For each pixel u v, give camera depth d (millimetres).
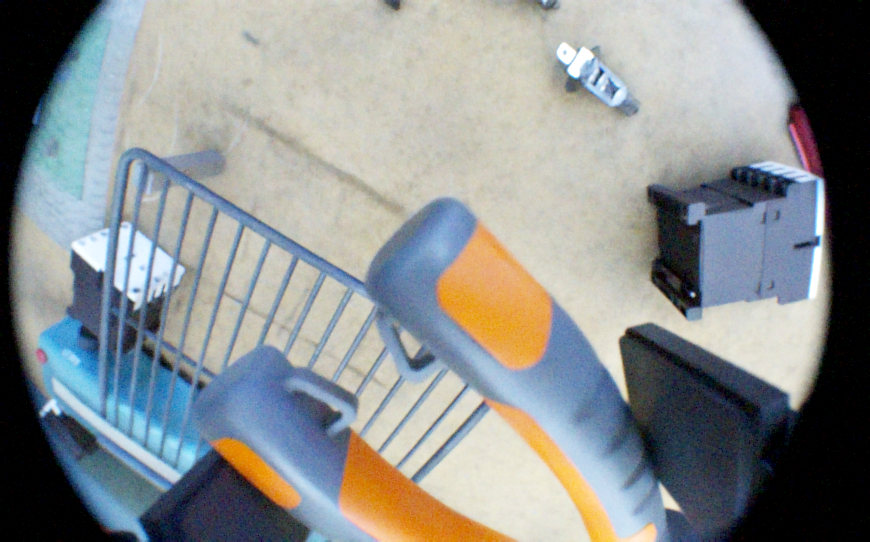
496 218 199
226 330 264
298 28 179
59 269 278
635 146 174
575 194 188
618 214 188
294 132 200
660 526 69
